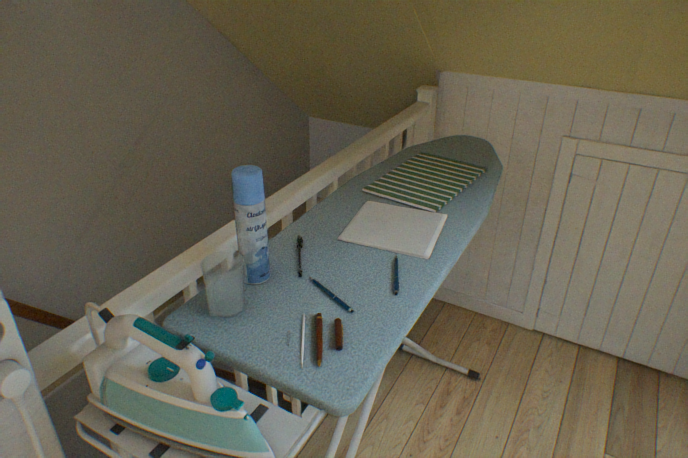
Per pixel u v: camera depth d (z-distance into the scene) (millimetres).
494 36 1608
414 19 1665
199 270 1008
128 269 2179
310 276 1008
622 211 1825
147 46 1990
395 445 1720
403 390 1928
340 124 3025
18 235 1728
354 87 2410
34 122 1682
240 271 995
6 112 1600
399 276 1007
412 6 1598
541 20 1452
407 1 1578
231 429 646
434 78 2037
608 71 1589
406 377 1984
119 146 1990
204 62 2268
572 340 2137
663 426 1783
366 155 1550
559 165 1869
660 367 1994
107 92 1888
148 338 664
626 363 2044
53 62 1689
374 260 1057
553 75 1719
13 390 606
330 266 1038
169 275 959
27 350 1860
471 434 1757
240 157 2645
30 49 1616
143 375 697
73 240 1915
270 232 2949
